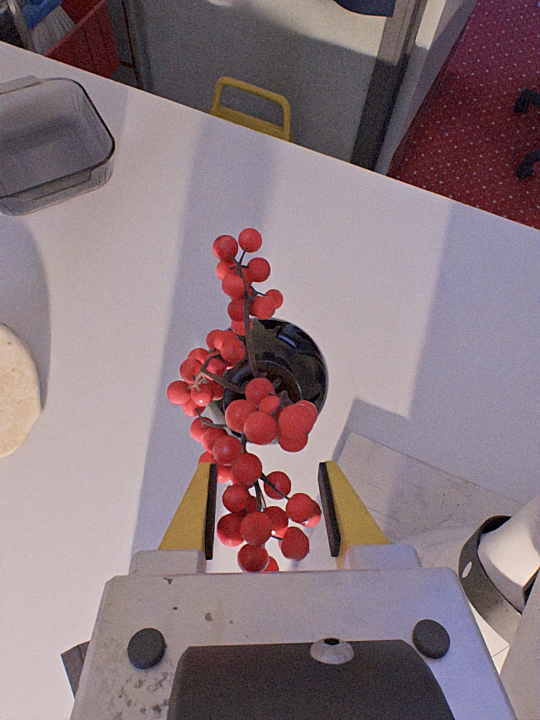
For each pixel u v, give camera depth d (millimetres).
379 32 1086
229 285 158
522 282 759
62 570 560
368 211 804
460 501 598
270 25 1177
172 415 643
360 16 1075
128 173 813
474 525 587
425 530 582
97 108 874
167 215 781
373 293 737
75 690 355
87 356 672
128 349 679
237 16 1193
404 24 1042
